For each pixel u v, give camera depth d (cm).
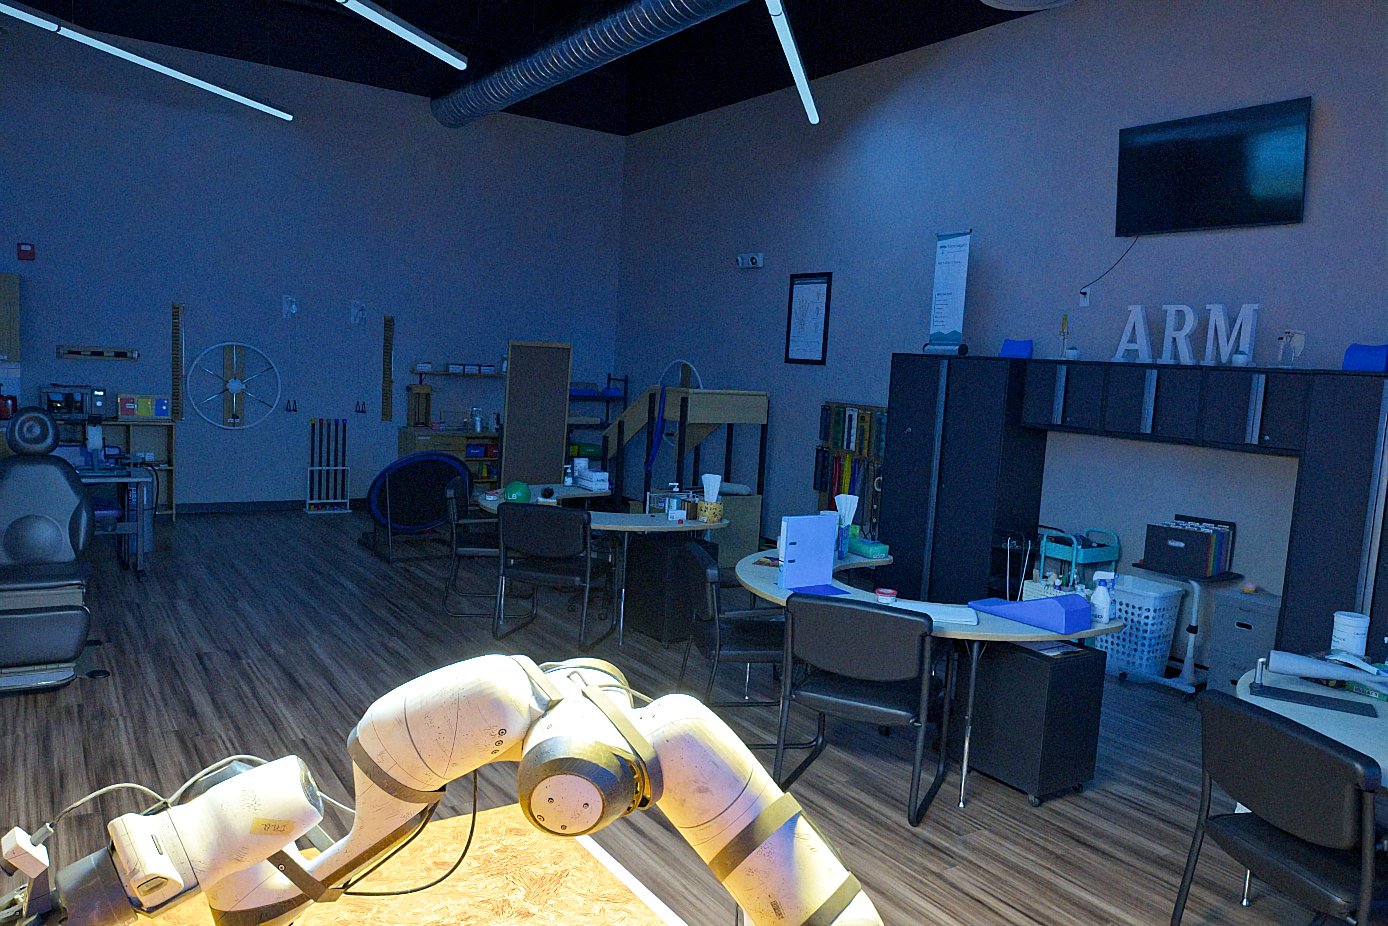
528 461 879.7
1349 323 525.4
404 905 168.0
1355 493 481.5
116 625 579.3
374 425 1030.0
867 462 820.5
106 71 864.9
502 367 1087.0
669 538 616.9
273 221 953.3
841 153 847.8
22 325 853.6
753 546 851.8
